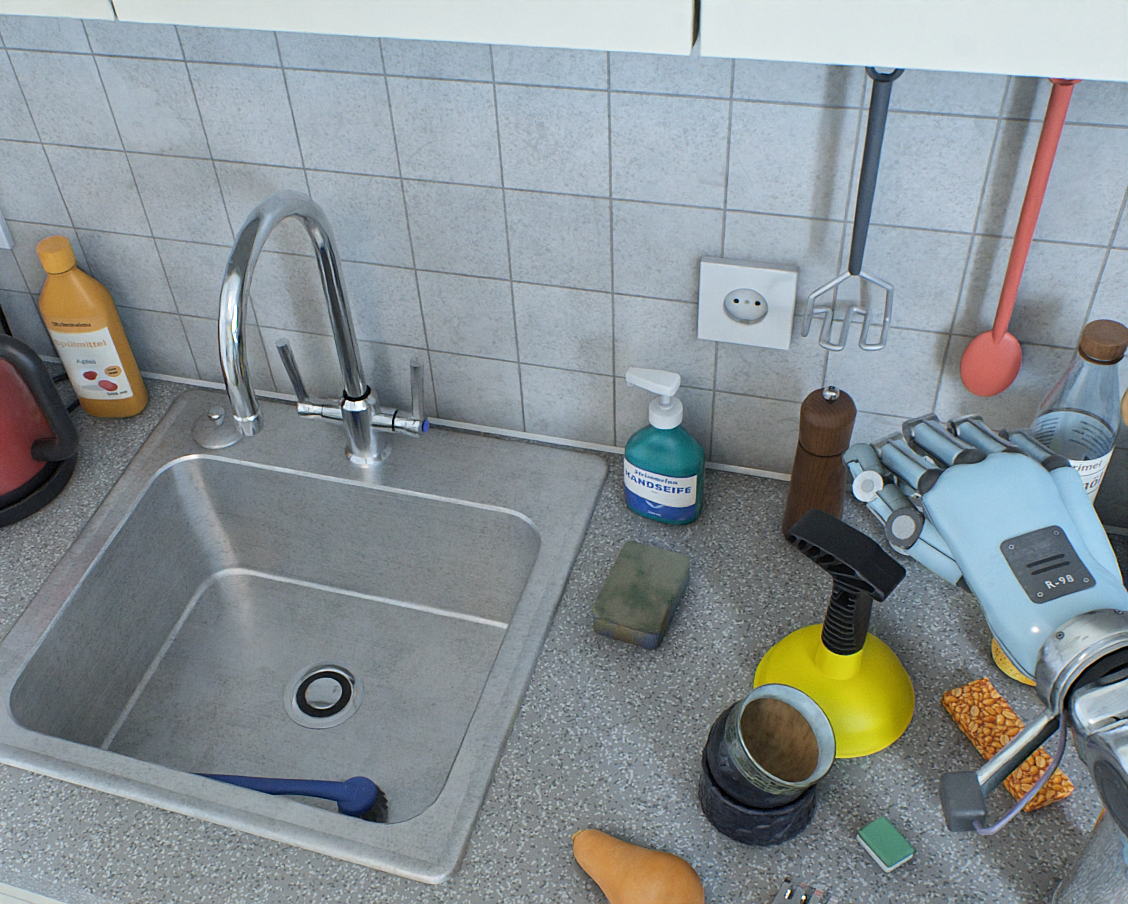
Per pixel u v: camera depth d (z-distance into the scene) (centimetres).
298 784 125.6
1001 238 100.7
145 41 115.4
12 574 131.0
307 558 145.4
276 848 105.9
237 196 125.2
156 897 104.1
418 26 69.0
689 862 100.7
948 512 68.3
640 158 106.6
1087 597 63.7
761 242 108.5
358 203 120.6
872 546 96.6
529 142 109.2
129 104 121.4
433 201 117.4
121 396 143.0
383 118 112.6
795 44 62.6
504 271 120.5
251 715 136.6
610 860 96.8
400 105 111.0
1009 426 113.5
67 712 129.6
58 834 109.3
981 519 67.2
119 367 140.2
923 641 112.2
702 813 103.4
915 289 106.7
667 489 121.0
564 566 122.4
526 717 111.7
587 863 98.9
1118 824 58.7
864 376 115.0
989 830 60.5
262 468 137.5
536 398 131.2
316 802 128.3
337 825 106.4
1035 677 64.0
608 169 108.5
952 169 98.0
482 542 133.1
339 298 120.8
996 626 65.7
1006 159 95.9
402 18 69.0
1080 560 65.0
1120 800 57.0
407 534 136.4
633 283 116.3
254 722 135.9
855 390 116.4
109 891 105.0
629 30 65.0
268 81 114.0
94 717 134.0
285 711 136.3
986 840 99.0
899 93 95.1
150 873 105.7
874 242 104.8
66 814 110.6
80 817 110.2
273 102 115.5
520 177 112.1
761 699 99.3
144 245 134.7
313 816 107.2
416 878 102.4
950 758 104.1
